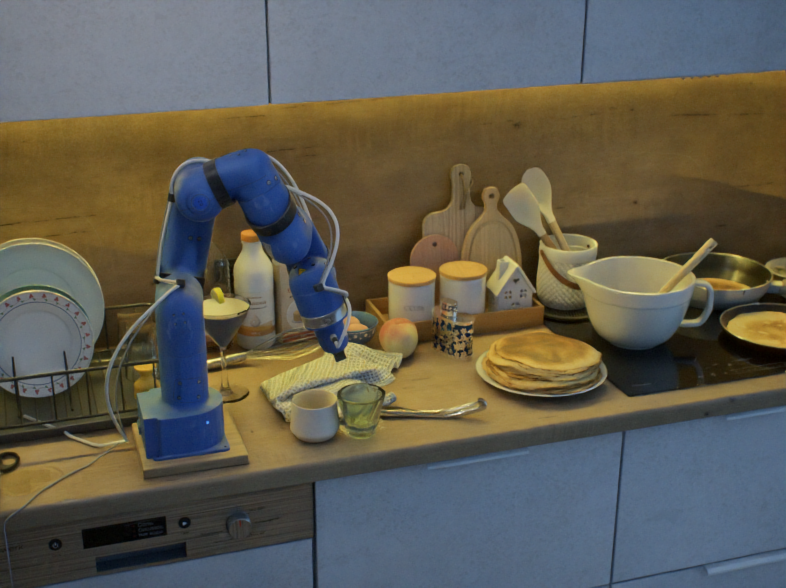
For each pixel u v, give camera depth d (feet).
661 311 7.591
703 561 7.787
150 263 7.798
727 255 9.086
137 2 6.237
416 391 7.315
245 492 6.407
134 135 7.457
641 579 7.674
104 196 7.538
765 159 9.046
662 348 7.903
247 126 7.667
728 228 9.173
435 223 8.262
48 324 6.991
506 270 8.204
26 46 6.142
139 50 6.330
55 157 7.352
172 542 6.450
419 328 8.002
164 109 6.487
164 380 6.376
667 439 7.306
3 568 6.184
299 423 6.642
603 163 8.609
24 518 6.048
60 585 6.335
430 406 7.122
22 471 6.386
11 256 7.077
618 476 7.293
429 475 6.839
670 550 7.657
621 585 7.634
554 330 8.191
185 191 5.963
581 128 8.446
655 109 8.581
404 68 6.838
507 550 7.228
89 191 7.496
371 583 6.992
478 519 7.070
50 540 6.211
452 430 6.834
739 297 8.419
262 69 6.578
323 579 6.871
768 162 9.065
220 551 6.568
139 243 7.725
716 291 8.385
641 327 7.648
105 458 6.521
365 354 7.659
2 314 6.872
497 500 7.063
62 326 7.017
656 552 7.625
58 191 7.435
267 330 7.867
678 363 7.678
